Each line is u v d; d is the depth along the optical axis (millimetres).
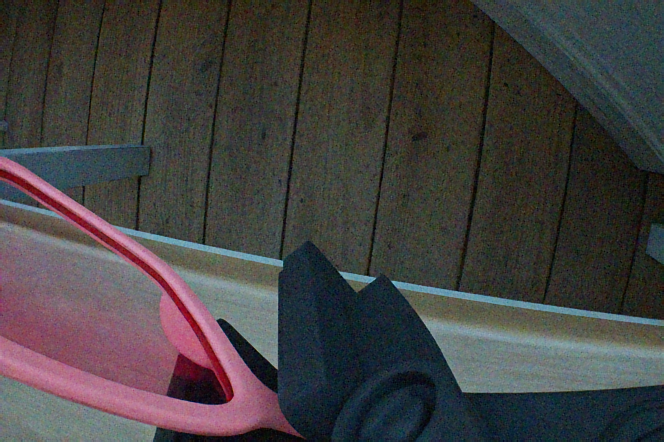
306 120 904
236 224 966
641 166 737
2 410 198
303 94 898
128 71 981
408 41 838
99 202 1044
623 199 780
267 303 149
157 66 962
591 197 796
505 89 809
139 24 960
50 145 1064
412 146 864
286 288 67
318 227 927
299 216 933
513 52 795
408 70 846
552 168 808
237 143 942
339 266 928
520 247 841
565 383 130
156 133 983
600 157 782
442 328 138
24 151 634
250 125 930
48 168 678
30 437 194
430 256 884
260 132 927
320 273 71
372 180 891
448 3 809
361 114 878
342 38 865
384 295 65
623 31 464
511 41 793
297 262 73
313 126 902
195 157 969
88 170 785
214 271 158
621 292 802
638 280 791
